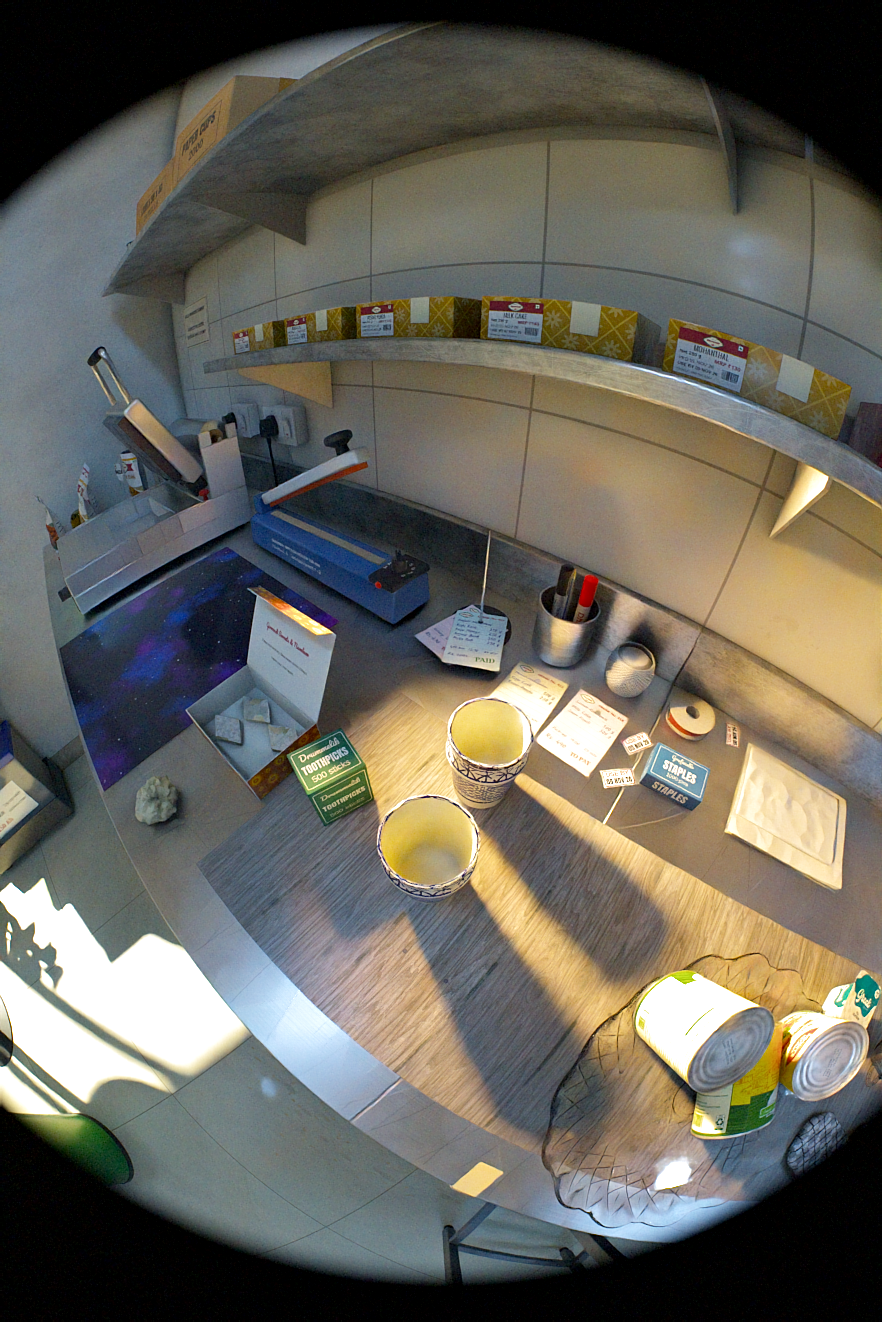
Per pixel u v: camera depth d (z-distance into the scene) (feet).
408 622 2.018
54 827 3.447
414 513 2.268
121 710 1.531
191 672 1.725
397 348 0.978
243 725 1.533
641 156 0.537
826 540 1.009
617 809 1.322
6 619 2.844
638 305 0.997
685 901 1.048
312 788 1.108
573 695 1.705
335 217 1.332
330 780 1.131
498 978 0.922
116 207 1.341
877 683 1.044
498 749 1.371
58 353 2.055
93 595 2.001
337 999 0.856
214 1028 2.327
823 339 0.640
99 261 1.714
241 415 2.699
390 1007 0.852
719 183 0.468
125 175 1.061
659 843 1.216
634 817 1.295
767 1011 0.486
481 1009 0.854
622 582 1.724
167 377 3.256
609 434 1.388
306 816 1.278
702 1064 0.456
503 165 0.811
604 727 1.582
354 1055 0.736
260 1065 2.147
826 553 1.031
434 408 1.825
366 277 1.528
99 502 3.370
